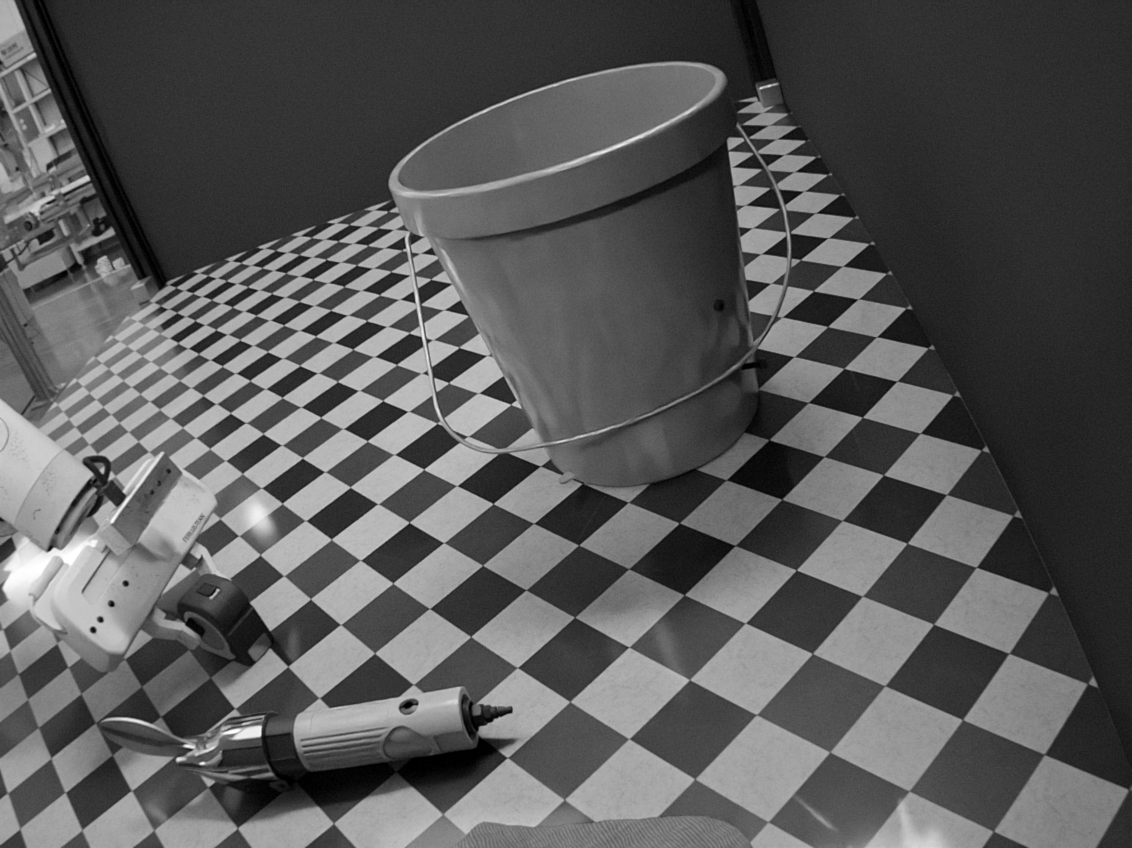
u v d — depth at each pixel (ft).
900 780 1.547
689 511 2.357
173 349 4.654
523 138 2.653
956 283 2.110
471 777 1.857
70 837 1.970
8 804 2.120
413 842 1.750
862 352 2.699
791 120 4.620
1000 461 2.074
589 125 2.652
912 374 2.534
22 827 2.033
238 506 3.069
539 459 2.752
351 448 3.151
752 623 1.985
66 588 2.102
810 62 3.468
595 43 5.005
